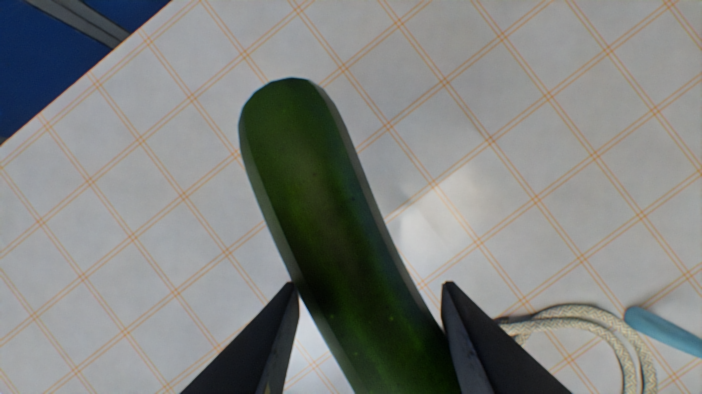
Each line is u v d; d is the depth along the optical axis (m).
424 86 0.384
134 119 0.402
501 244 0.386
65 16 0.577
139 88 0.400
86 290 0.411
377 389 0.128
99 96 0.403
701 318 0.378
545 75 0.378
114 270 0.408
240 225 0.399
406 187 0.389
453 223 0.388
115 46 0.694
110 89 0.402
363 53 0.387
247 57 0.393
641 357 0.374
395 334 0.130
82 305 0.412
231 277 0.402
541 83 0.378
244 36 0.392
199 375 0.100
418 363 0.127
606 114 0.376
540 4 0.376
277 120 0.139
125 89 0.401
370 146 0.389
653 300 0.380
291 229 0.140
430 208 0.388
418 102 0.385
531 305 0.386
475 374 0.105
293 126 0.139
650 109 0.374
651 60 0.372
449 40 0.382
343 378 0.399
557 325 0.367
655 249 0.378
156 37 0.397
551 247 0.383
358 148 0.390
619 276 0.381
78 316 0.412
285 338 0.126
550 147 0.380
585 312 0.373
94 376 0.414
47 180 0.409
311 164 0.139
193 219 0.402
